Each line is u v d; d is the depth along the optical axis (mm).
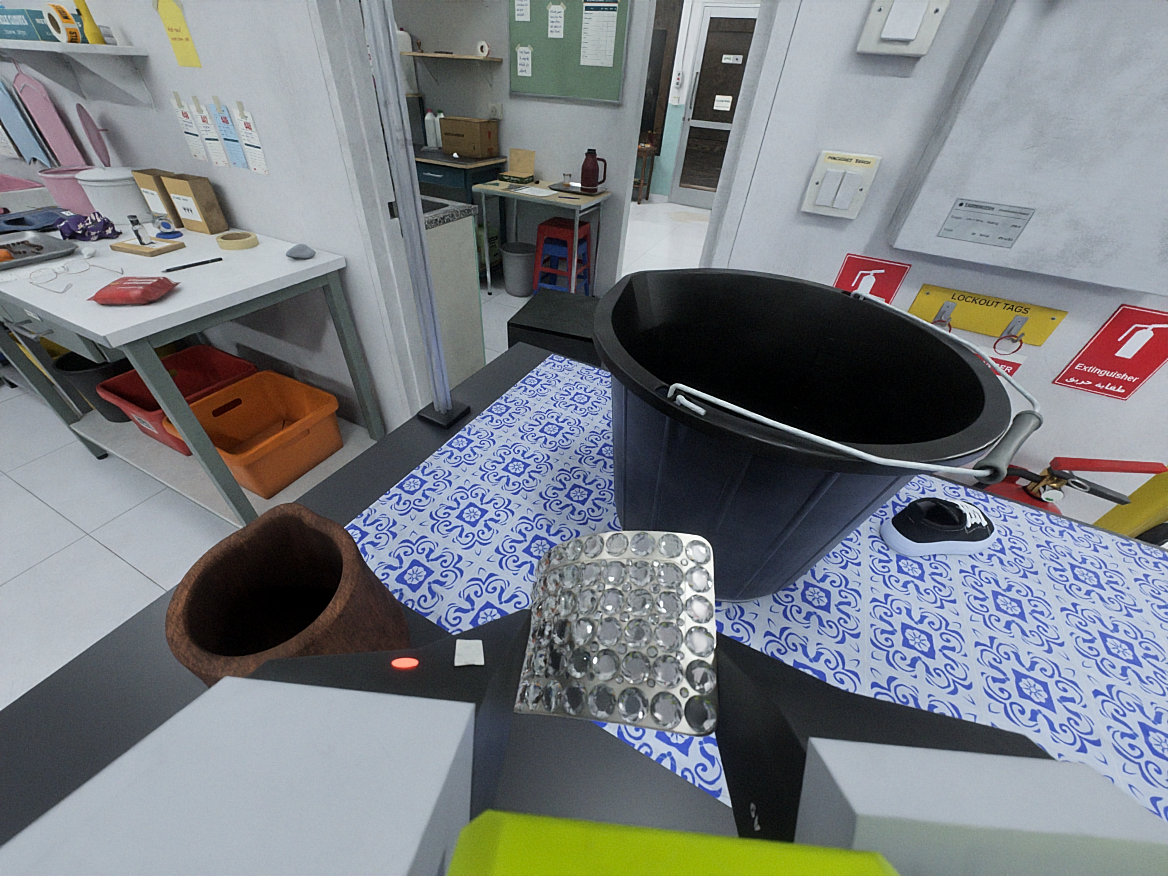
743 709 82
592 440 665
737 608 463
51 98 1490
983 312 706
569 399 746
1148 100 460
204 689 375
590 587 118
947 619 466
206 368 1781
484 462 614
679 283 491
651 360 519
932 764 56
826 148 682
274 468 1400
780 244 784
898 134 638
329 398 1529
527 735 364
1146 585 516
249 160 1240
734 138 825
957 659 434
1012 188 542
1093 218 525
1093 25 449
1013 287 676
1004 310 693
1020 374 734
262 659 238
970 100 516
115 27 1182
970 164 547
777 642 438
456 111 3099
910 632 454
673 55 5351
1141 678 429
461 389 752
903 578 505
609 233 3112
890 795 51
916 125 624
